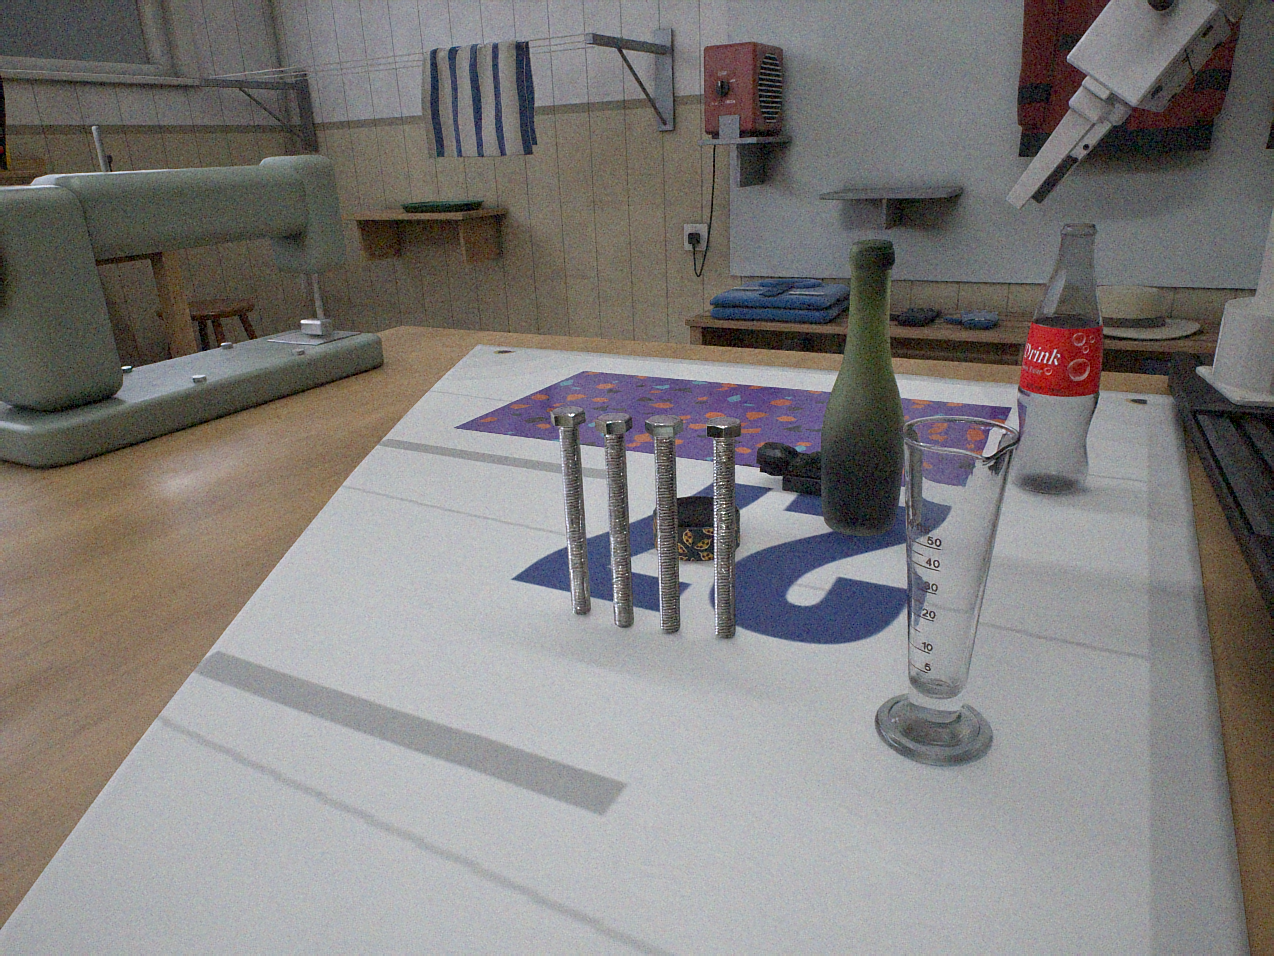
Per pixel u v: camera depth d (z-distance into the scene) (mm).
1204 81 2068
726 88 2438
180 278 2616
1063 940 326
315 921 349
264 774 435
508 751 442
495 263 3336
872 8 2454
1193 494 714
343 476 844
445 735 457
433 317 3563
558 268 3213
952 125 2454
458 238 3379
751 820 391
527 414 1011
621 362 1240
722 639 535
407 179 3402
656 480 512
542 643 539
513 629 557
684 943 332
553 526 707
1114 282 2393
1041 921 334
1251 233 2217
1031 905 341
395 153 3389
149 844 392
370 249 3383
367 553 674
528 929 341
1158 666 487
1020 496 724
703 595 588
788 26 2571
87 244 932
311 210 1193
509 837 387
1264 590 548
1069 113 492
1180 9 433
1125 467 774
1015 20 2306
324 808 410
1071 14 2150
